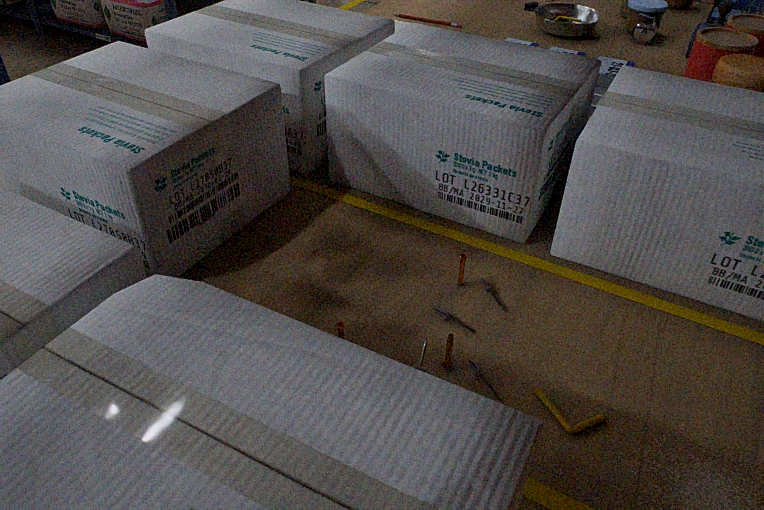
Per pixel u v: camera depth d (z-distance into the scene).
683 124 0.683
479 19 1.458
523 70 0.800
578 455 0.532
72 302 0.510
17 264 0.533
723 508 0.494
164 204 0.651
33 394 0.423
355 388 0.431
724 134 0.666
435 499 0.366
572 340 0.640
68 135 0.647
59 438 0.396
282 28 0.917
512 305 0.681
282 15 0.966
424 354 0.605
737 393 0.587
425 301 0.684
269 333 0.472
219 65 0.863
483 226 0.783
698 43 1.061
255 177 0.773
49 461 0.382
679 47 1.329
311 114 0.845
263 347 0.460
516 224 0.755
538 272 0.726
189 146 0.655
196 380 0.435
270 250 0.753
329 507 0.361
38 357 0.450
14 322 0.477
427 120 0.737
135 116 0.683
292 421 0.409
